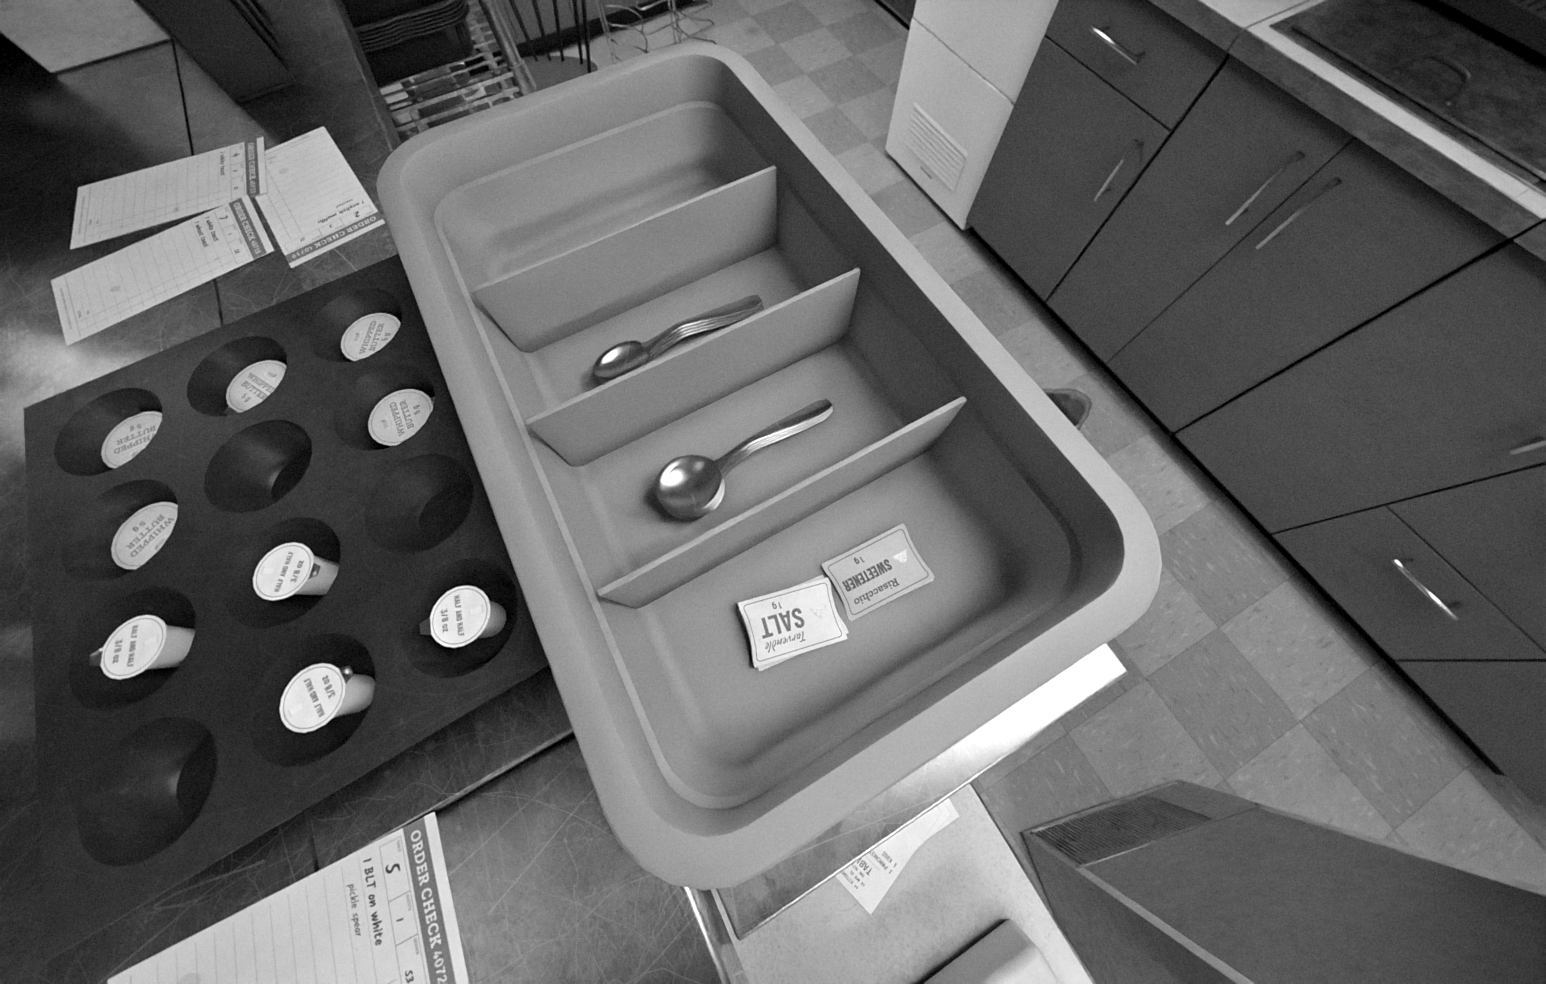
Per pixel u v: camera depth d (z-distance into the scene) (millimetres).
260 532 284
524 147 370
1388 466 1113
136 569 278
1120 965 940
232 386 338
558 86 360
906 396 345
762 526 290
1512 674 1093
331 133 461
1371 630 1304
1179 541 1522
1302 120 979
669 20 2583
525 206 401
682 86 389
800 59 2440
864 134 2230
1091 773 1300
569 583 239
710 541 261
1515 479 953
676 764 237
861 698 269
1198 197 1192
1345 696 1355
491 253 412
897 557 311
